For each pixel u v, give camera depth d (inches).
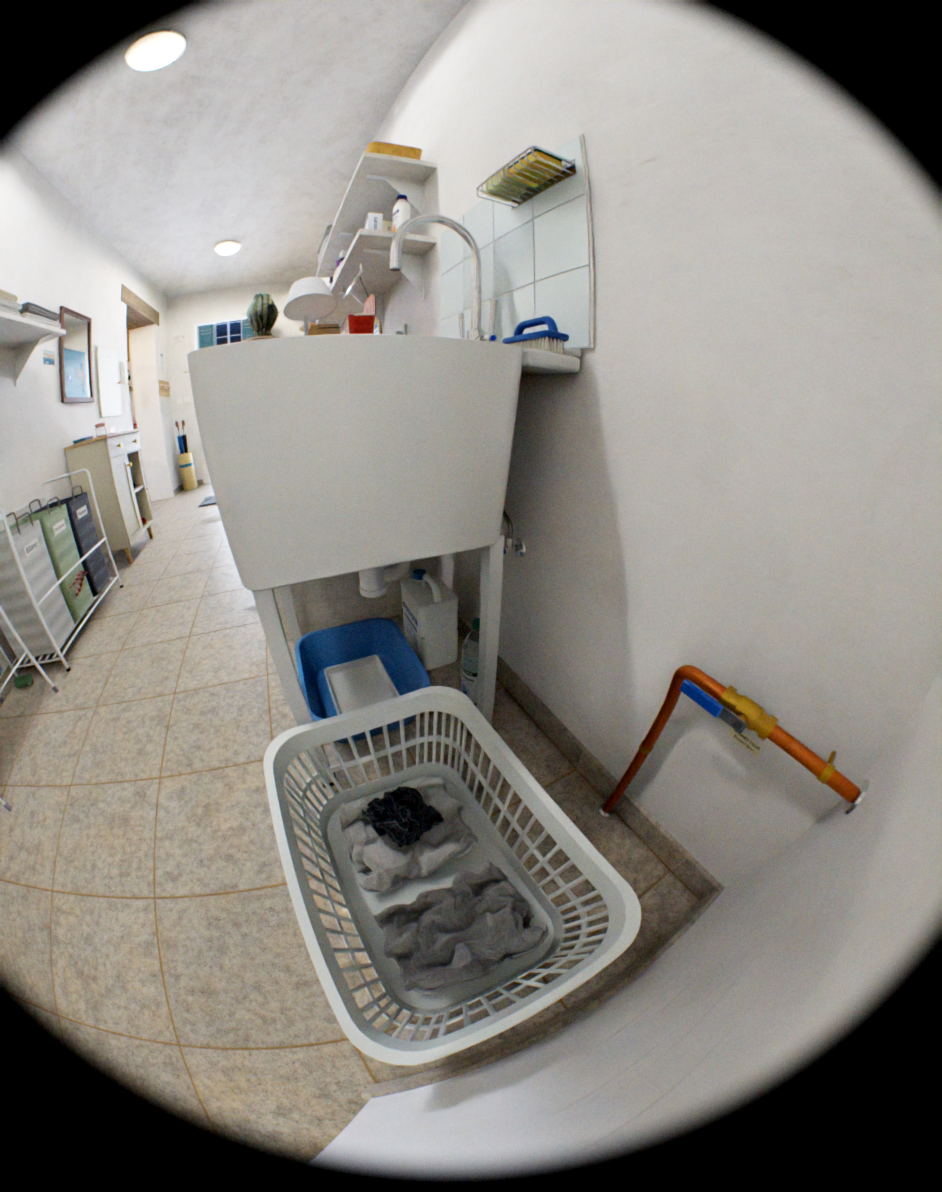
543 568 30.09
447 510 21.86
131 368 113.90
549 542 28.70
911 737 4.82
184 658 41.18
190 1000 7.06
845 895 2.79
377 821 20.94
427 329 40.71
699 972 5.84
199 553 74.78
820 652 10.55
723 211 8.53
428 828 20.69
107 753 24.63
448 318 34.78
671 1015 3.97
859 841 4.23
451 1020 8.26
